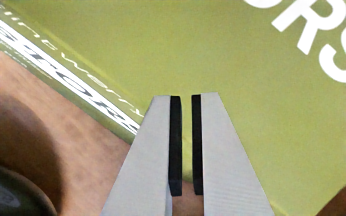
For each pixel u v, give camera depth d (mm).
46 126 298
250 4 213
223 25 210
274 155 221
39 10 191
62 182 303
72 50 196
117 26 199
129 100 208
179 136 153
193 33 207
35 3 191
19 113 294
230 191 134
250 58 215
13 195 261
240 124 216
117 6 199
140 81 203
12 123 293
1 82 290
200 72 209
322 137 227
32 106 295
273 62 217
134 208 132
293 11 218
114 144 309
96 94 236
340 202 354
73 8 194
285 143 222
